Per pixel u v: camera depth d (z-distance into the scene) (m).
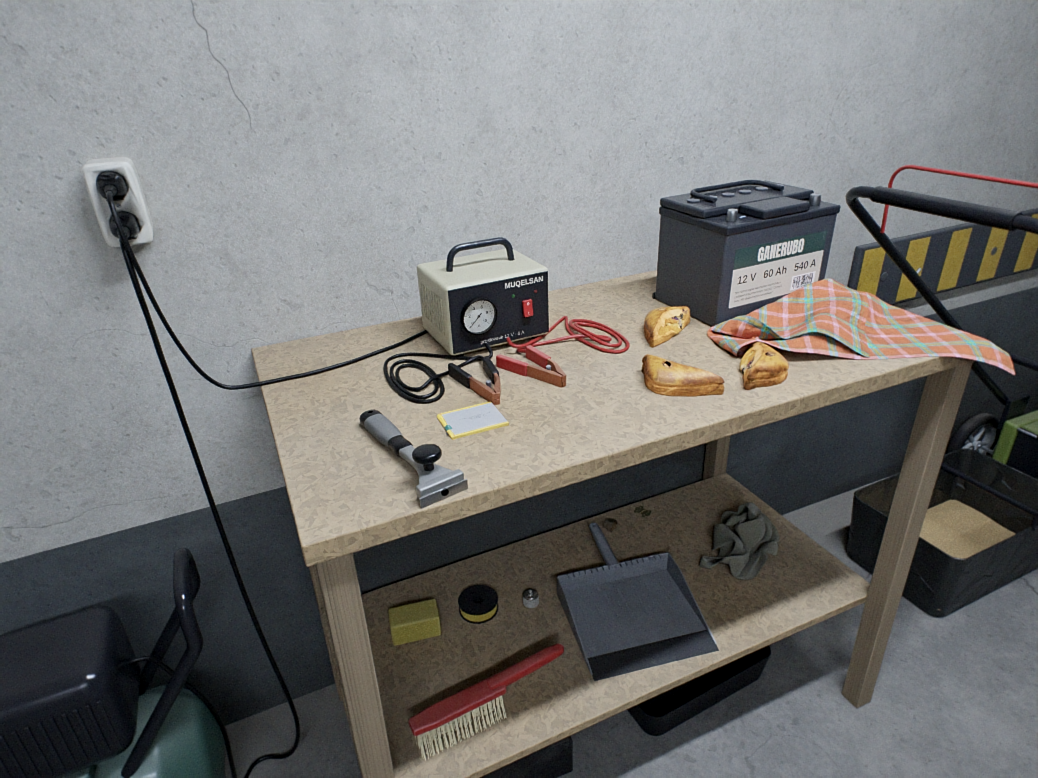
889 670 1.525
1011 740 1.379
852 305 1.122
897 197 1.252
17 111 0.902
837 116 1.471
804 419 1.860
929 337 1.080
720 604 1.340
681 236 1.166
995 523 1.899
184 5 0.927
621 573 1.397
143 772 1.063
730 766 1.342
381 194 1.135
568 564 1.453
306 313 1.166
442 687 1.194
